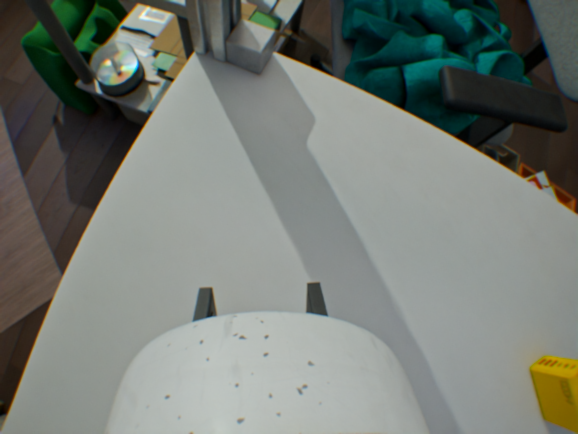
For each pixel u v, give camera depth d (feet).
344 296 1.009
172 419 0.173
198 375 0.197
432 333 1.014
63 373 0.867
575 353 1.054
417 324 1.015
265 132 1.091
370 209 1.075
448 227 1.094
